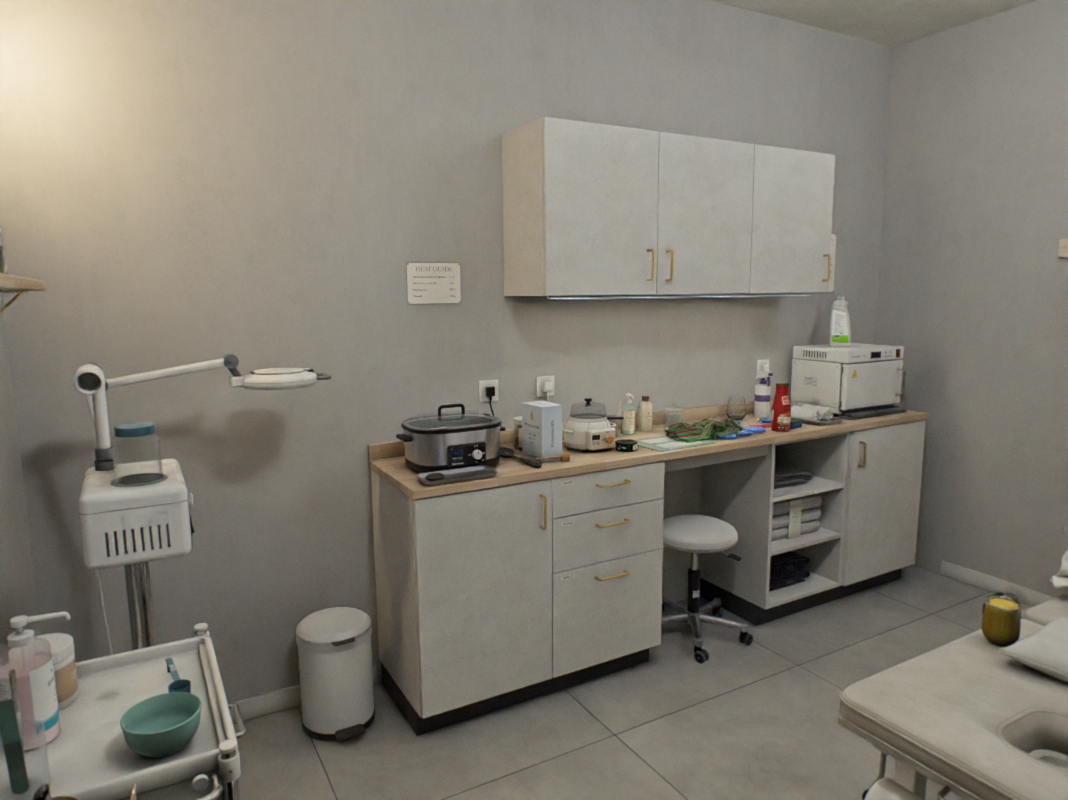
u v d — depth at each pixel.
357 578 2.648
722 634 3.105
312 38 2.342
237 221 2.300
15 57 1.969
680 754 2.301
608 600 2.652
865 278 3.853
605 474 2.573
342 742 2.377
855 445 3.253
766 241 3.014
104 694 1.228
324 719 2.374
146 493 1.467
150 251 2.190
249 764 2.267
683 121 3.125
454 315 2.709
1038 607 1.934
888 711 1.468
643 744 2.354
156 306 2.216
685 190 2.769
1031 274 3.241
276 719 2.508
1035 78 3.161
